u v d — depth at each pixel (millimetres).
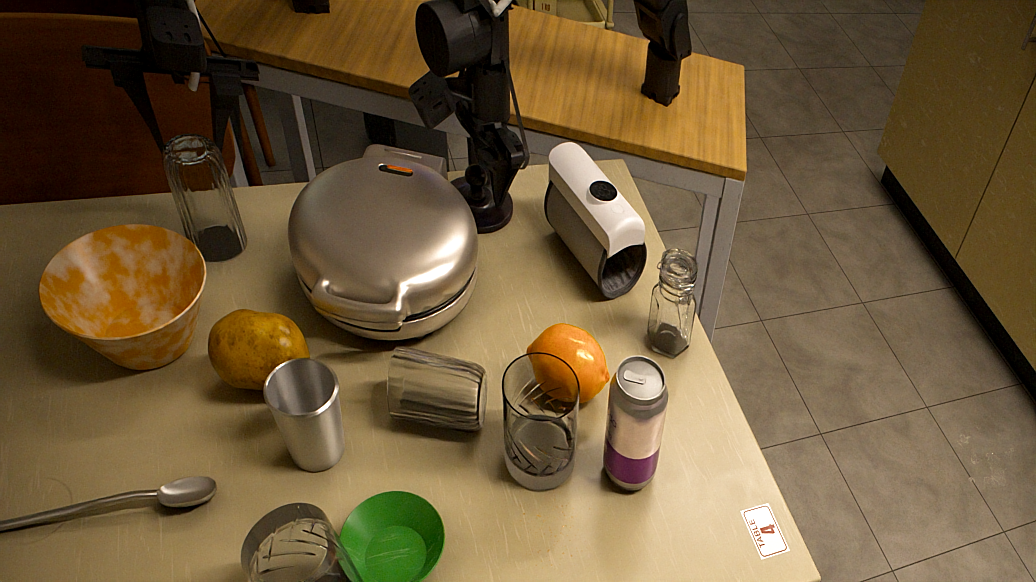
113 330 813
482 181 1008
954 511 2002
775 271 2382
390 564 737
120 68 780
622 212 939
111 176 1093
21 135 1024
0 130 1010
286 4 1174
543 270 1005
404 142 2116
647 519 830
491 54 899
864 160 2837
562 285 997
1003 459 2143
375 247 830
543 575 769
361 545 736
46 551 682
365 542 741
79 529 698
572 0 2952
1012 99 2126
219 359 759
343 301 800
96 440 748
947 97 2344
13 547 678
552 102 1180
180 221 922
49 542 686
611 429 788
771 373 2137
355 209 855
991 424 2210
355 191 871
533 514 804
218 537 721
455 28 842
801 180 2681
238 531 728
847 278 2437
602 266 948
